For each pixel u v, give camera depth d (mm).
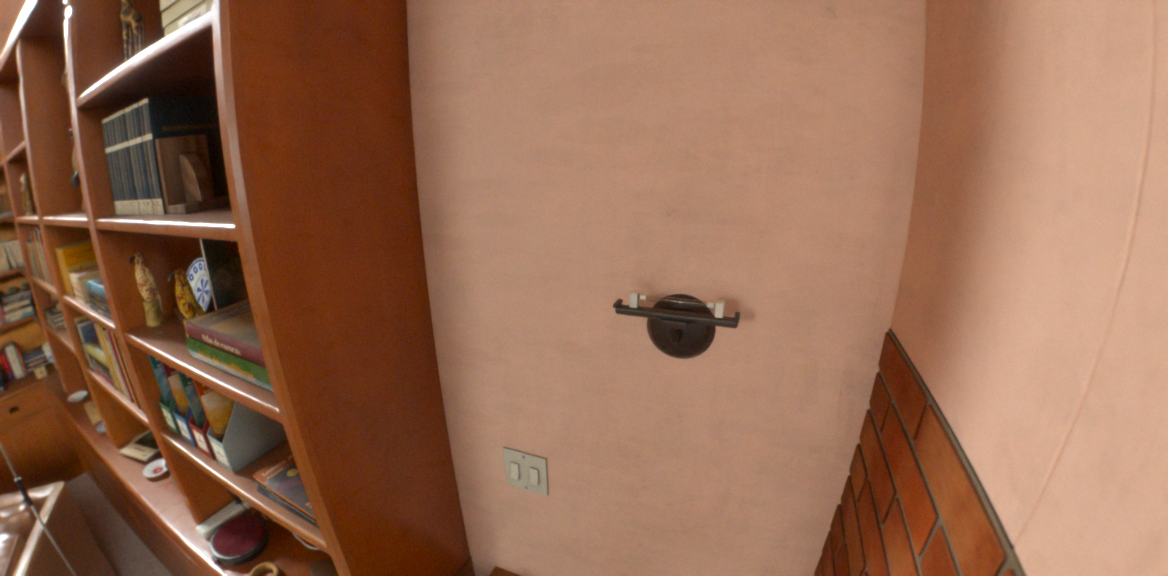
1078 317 230
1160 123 152
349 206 771
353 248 791
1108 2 179
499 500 1126
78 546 1275
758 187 689
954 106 451
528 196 845
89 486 2165
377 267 853
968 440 364
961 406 392
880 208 626
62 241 1341
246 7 527
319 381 739
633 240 793
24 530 1090
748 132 671
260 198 606
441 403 1085
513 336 951
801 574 854
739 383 792
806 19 590
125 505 1714
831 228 663
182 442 1084
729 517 880
